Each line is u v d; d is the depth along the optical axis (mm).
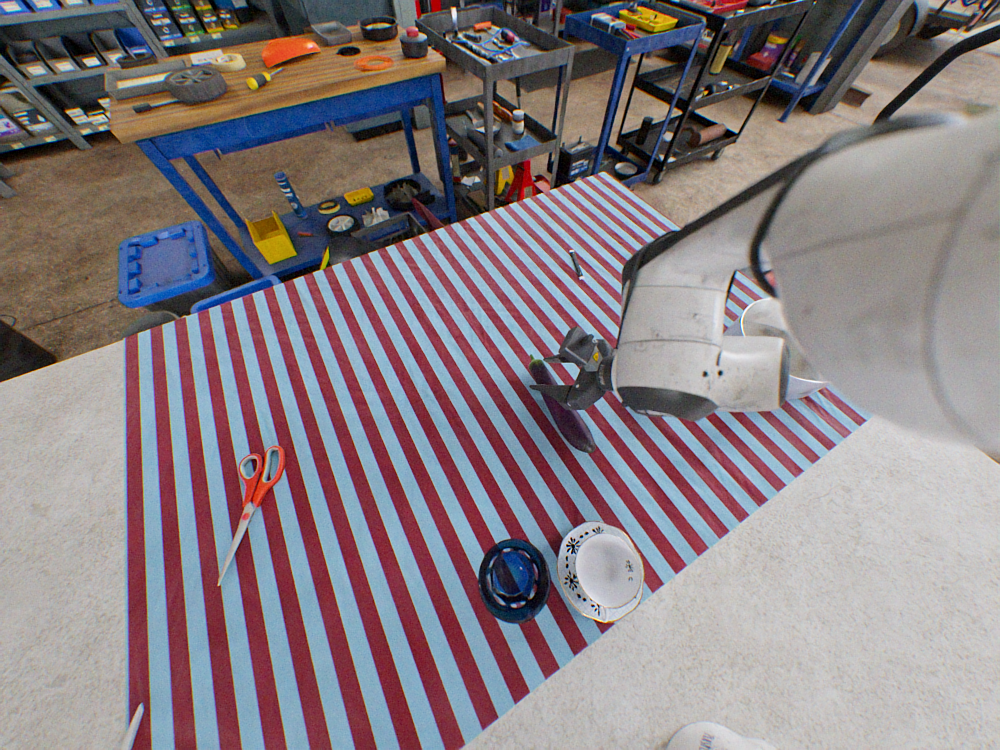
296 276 1891
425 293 767
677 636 449
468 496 539
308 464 564
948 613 463
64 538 506
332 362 669
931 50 3778
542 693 419
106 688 420
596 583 467
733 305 752
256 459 568
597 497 539
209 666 430
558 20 3428
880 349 101
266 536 508
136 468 560
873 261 102
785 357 301
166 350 683
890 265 97
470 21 1647
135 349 684
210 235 2071
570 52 1381
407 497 538
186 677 425
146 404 620
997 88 3252
